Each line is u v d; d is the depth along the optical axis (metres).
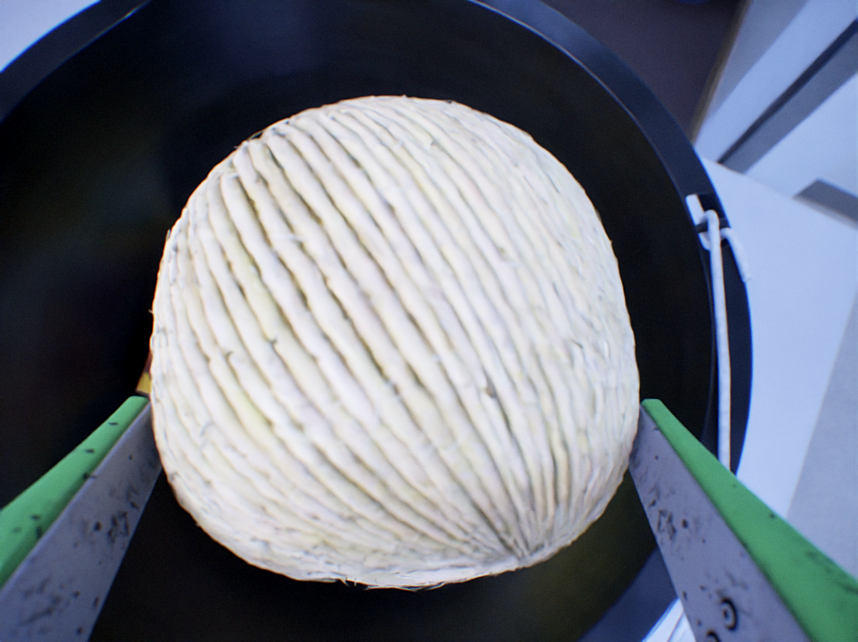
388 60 0.303
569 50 0.256
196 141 0.319
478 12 0.264
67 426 0.283
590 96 0.262
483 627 0.243
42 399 0.271
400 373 0.066
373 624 0.283
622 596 0.203
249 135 0.336
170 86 0.284
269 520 0.072
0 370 0.250
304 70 0.307
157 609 0.247
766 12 1.390
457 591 0.295
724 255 0.237
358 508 0.068
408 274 0.069
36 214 0.264
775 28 1.248
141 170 0.306
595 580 0.222
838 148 1.011
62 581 0.070
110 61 0.256
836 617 0.059
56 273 0.283
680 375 0.244
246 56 0.294
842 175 1.442
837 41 0.875
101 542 0.079
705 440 0.218
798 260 0.533
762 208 0.544
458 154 0.078
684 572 0.081
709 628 0.074
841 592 0.062
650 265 0.269
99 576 0.078
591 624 0.201
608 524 0.245
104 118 0.271
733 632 0.069
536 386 0.071
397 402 0.066
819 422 1.409
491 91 0.298
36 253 0.269
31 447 0.254
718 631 0.072
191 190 0.343
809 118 0.983
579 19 1.655
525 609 0.239
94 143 0.275
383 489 0.068
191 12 0.266
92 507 0.076
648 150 0.251
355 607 0.308
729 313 0.231
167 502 0.334
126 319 0.341
